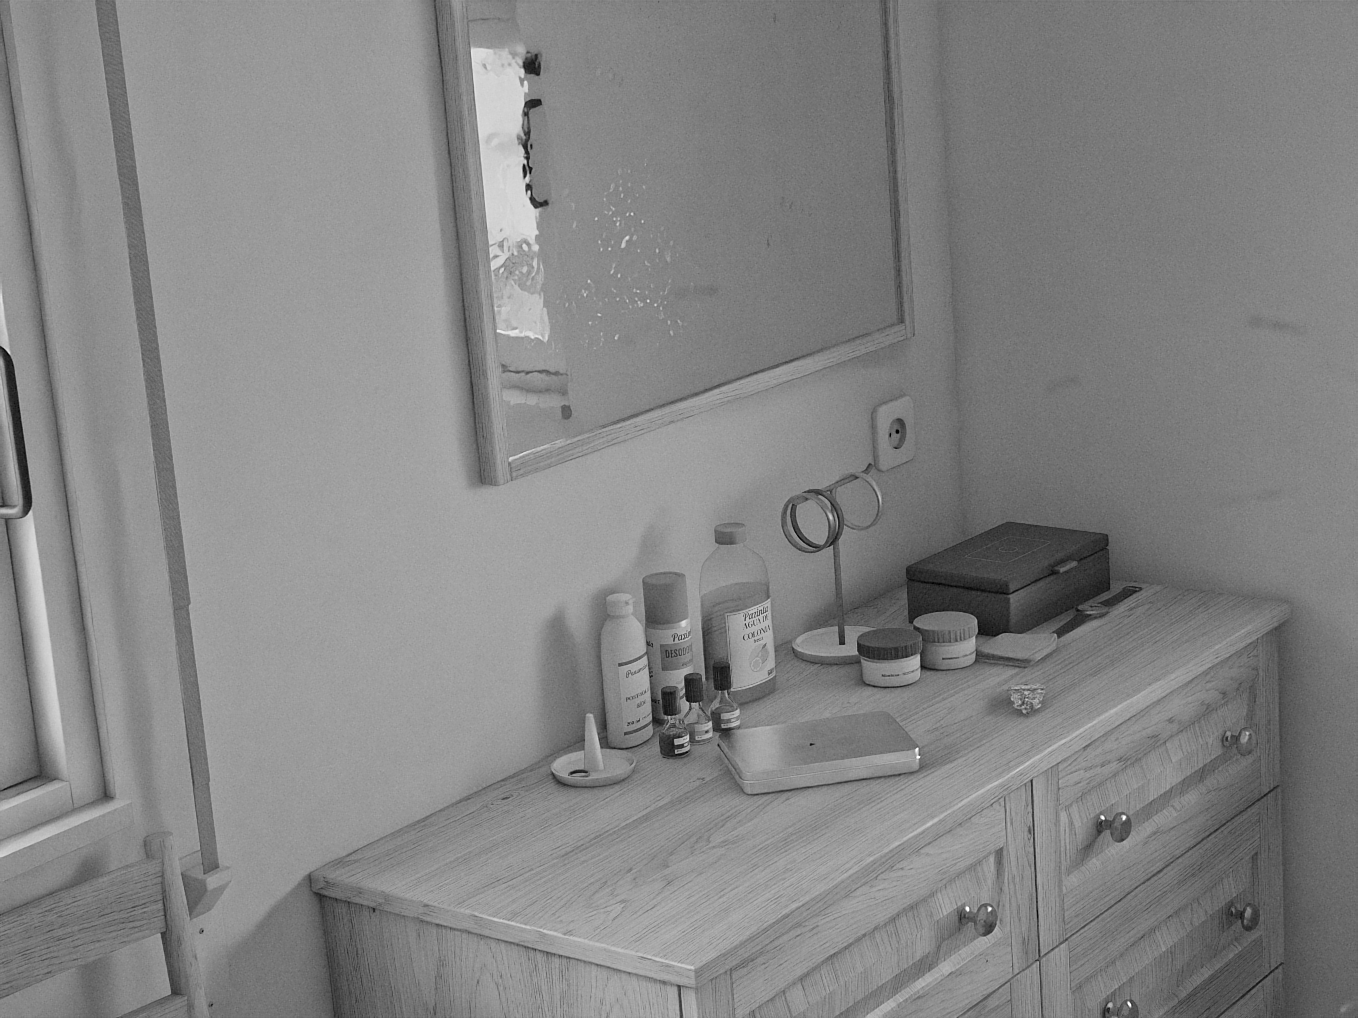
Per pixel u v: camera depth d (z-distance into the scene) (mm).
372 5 2639
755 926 2470
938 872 2730
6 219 2332
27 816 2412
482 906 2563
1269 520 3328
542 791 2852
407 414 2733
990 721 2961
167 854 2459
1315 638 3329
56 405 2390
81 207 2379
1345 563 3280
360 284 2662
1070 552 3320
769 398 3226
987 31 3401
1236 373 3307
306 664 2653
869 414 3400
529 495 2895
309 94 2584
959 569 3279
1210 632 3207
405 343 2721
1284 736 3389
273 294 2571
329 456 2651
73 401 2392
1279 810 3363
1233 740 3215
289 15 2554
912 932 2706
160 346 2466
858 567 3414
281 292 2579
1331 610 3307
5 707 2427
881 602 3423
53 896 2388
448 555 2802
